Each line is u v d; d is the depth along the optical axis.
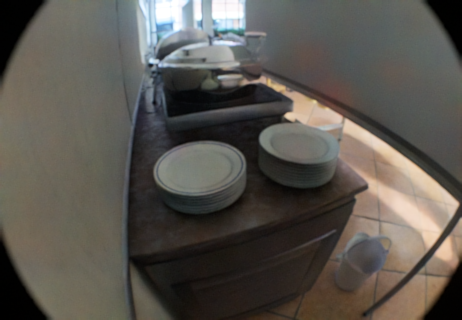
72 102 0.255
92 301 0.172
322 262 0.776
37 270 0.101
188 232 0.470
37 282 0.094
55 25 0.170
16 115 0.113
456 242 0.999
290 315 0.921
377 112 0.673
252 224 0.488
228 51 0.715
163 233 0.465
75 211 0.217
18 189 0.108
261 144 0.595
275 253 0.584
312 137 0.657
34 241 0.113
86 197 0.265
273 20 1.134
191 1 2.794
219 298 0.632
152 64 0.716
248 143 0.793
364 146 2.344
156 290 0.582
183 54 0.722
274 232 0.528
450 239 1.052
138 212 0.516
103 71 0.447
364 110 0.733
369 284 0.990
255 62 0.714
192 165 0.578
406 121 0.556
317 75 0.943
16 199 0.103
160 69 0.720
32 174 0.136
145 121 1.000
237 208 0.532
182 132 0.762
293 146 0.613
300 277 0.767
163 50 1.078
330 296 0.983
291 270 0.687
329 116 3.082
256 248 0.534
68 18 0.207
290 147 0.609
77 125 0.272
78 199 0.235
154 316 0.435
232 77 0.674
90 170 0.305
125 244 0.381
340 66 0.787
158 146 0.793
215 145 0.637
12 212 0.093
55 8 0.156
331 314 0.884
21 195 0.111
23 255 0.090
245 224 0.489
